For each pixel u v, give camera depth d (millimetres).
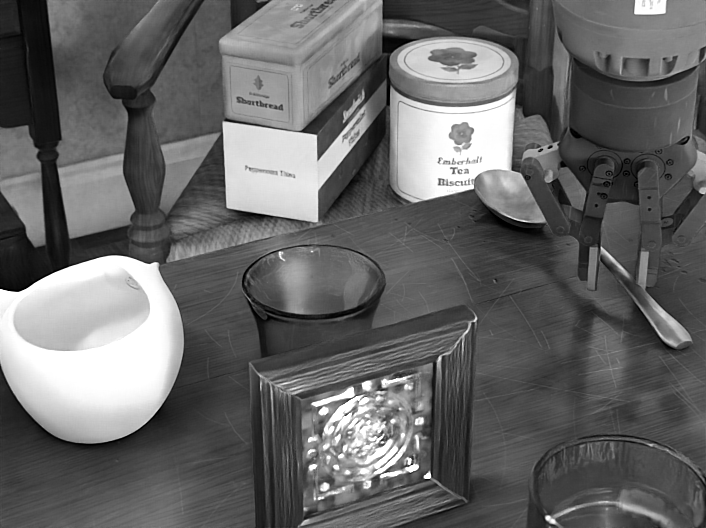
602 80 869
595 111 882
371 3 1796
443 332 747
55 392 820
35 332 892
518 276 1021
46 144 2042
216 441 860
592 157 926
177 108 2636
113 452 851
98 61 2524
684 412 884
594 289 988
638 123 875
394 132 1742
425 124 1695
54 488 823
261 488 744
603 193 933
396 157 1752
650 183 919
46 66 1989
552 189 950
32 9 1945
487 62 1719
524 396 898
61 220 2108
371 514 781
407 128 1714
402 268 1031
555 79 2493
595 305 989
